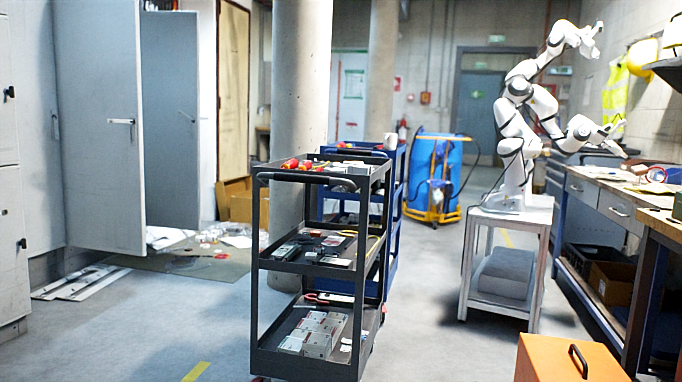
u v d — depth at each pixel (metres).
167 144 3.160
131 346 2.040
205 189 4.290
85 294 2.536
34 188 2.521
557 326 2.434
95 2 2.451
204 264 3.125
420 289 2.864
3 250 1.935
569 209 3.387
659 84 3.064
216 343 2.099
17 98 2.376
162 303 2.493
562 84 6.523
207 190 4.286
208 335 2.169
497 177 8.520
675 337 1.923
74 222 2.733
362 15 7.038
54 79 2.587
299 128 2.547
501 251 2.900
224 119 4.325
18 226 1.994
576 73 5.132
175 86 3.076
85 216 2.703
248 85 4.765
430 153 4.446
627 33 3.715
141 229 2.606
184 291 2.667
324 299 2.086
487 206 2.405
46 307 2.382
